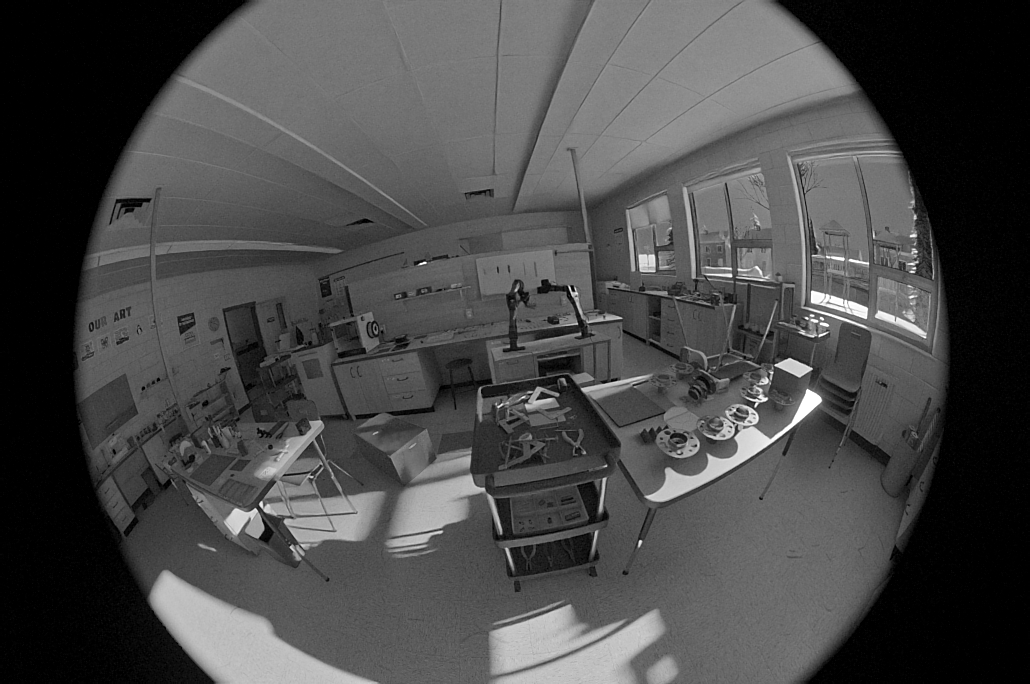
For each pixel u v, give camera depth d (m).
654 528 1.008
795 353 1.418
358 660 0.375
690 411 0.850
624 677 0.321
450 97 1.268
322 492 1.460
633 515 1.135
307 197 2.090
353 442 2.163
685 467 0.599
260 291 3.731
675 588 0.642
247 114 0.417
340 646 0.413
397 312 2.872
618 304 4.499
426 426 2.388
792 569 0.341
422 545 1.113
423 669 0.419
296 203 2.085
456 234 5.995
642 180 3.424
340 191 2.353
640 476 0.623
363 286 2.732
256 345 5.062
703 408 0.843
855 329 0.599
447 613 0.721
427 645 0.544
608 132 1.966
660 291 3.437
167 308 1.220
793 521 0.569
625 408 0.965
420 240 5.953
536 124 1.860
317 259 5.390
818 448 0.845
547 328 2.377
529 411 0.946
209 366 2.255
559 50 0.802
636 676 0.307
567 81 1.122
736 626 0.299
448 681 0.379
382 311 2.850
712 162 1.832
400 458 1.578
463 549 1.093
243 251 2.445
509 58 0.891
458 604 0.772
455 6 0.373
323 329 2.669
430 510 1.376
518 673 0.429
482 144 2.195
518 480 0.610
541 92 1.320
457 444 2.062
